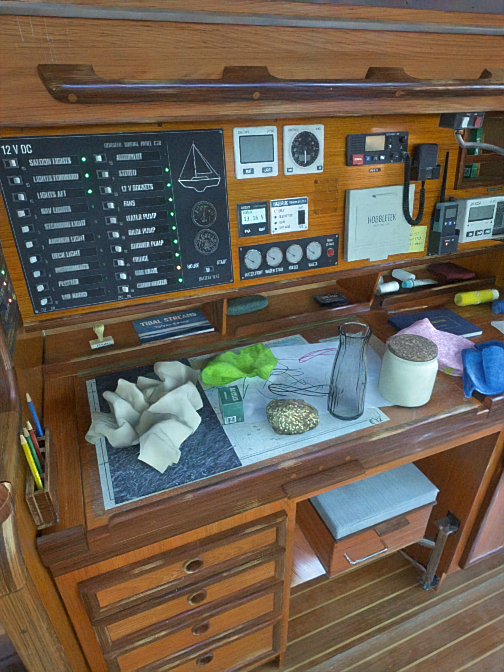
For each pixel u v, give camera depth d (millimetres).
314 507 1207
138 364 1132
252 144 985
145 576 793
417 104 821
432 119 1147
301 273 1167
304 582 1475
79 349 1203
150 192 949
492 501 1191
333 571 1196
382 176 1153
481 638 1319
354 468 836
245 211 1037
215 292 1085
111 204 917
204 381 1042
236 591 928
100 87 557
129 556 770
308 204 1102
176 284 1045
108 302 1000
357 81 686
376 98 778
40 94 588
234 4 572
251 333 1271
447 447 1006
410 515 1212
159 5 545
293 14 608
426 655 1281
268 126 987
